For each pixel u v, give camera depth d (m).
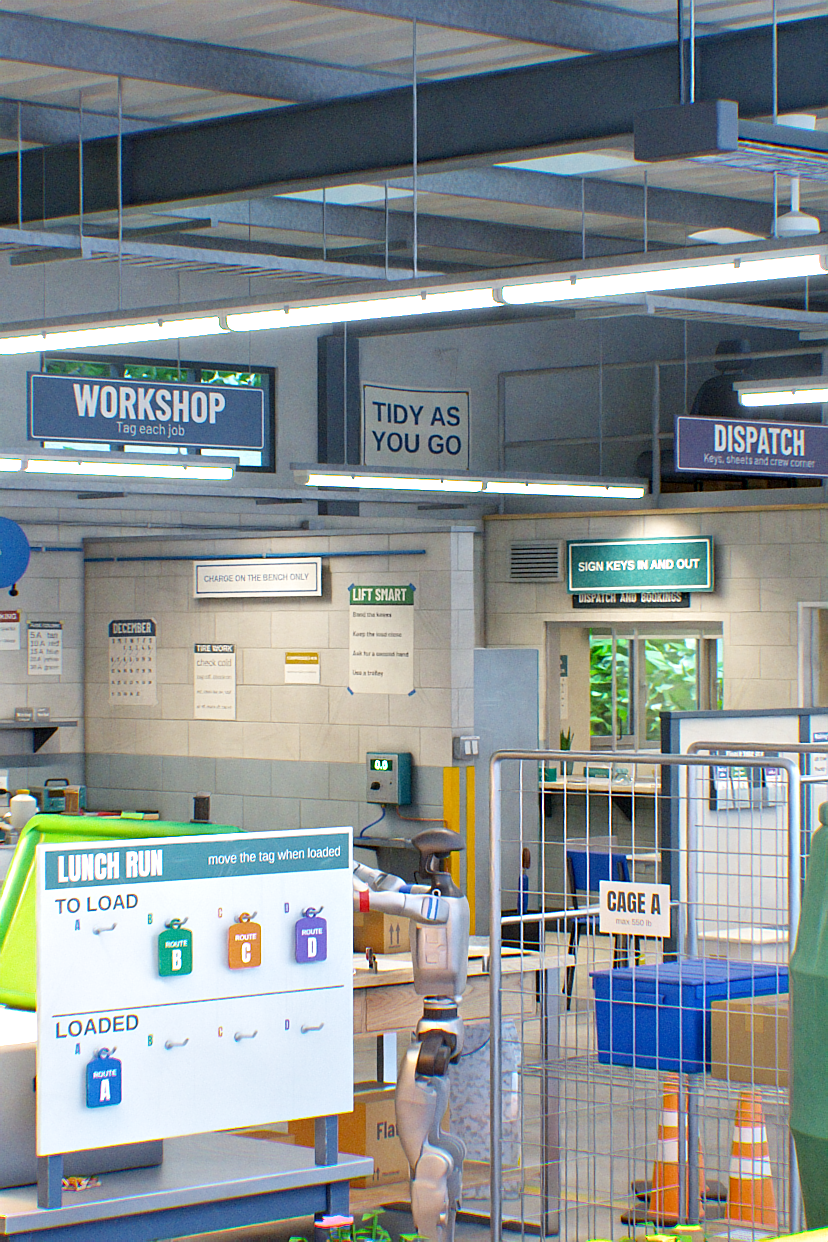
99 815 16.038
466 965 8.591
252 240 16.995
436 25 10.206
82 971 5.311
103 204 12.625
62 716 16.596
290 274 12.235
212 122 12.086
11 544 16.096
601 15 10.656
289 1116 5.620
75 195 12.747
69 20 10.834
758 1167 9.067
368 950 8.720
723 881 14.280
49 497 16.649
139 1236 5.457
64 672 16.607
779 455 15.656
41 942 5.254
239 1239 9.110
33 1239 5.304
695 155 6.357
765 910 14.475
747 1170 9.065
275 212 15.326
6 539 16.075
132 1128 5.381
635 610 17.890
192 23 10.941
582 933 18.158
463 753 14.819
